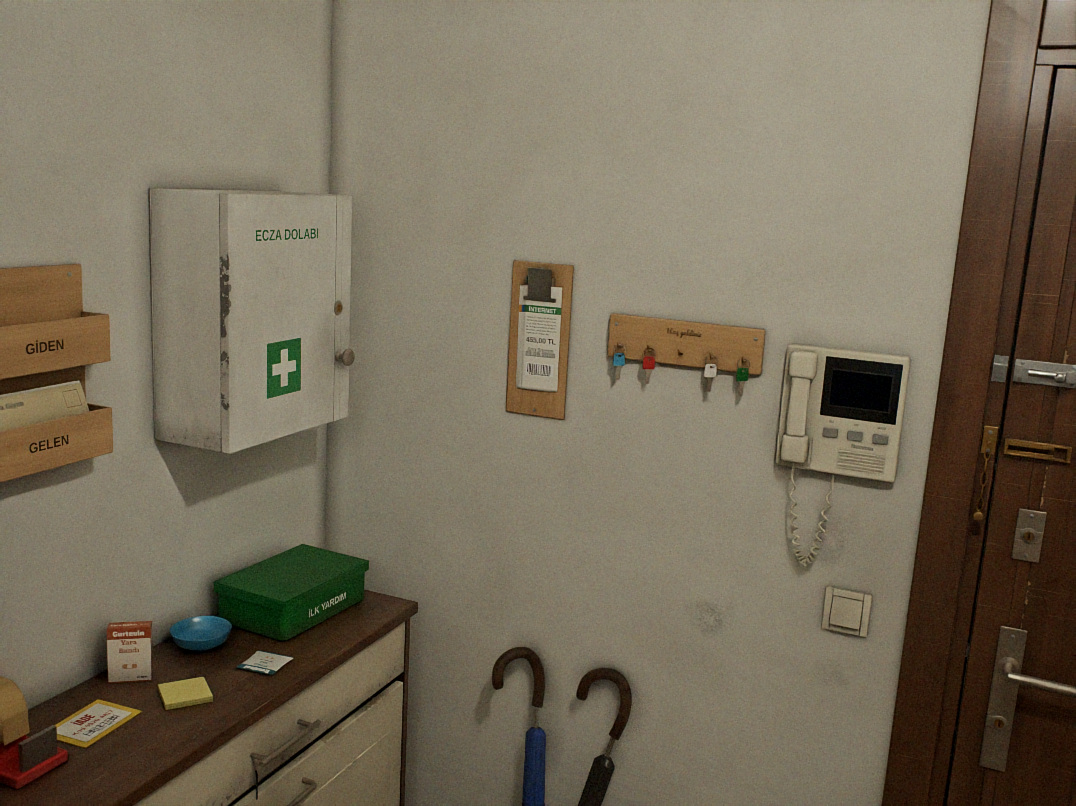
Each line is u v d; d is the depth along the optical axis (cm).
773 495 196.7
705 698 209.3
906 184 178.2
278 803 185.2
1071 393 173.3
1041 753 184.8
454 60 208.7
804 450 187.5
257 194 178.3
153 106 177.0
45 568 169.2
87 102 164.5
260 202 179.3
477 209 212.0
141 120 175.0
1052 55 166.2
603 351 205.9
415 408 226.0
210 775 166.7
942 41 172.3
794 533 196.3
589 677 215.8
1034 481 177.9
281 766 236.2
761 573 200.2
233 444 181.3
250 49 197.0
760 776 207.3
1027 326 174.4
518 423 216.3
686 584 206.9
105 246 171.6
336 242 201.1
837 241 184.4
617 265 201.8
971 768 190.2
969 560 184.2
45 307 161.2
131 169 174.5
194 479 198.7
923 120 175.4
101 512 178.5
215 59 188.9
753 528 199.4
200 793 165.0
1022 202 171.4
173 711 171.3
